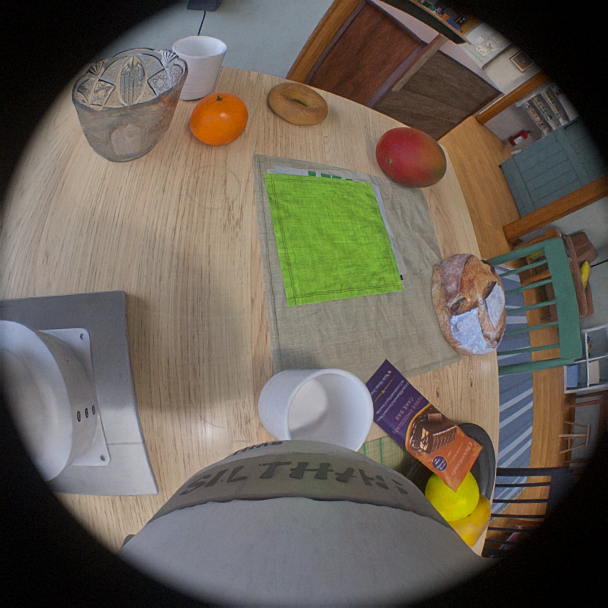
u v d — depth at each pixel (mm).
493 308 386
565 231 1993
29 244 198
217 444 250
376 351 357
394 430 303
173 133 308
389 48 851
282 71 801
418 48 751
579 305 1855
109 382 207
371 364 349
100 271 238
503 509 1490
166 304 264
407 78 890
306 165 385
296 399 286
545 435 2013
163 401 239
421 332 400
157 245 273
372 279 376
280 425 205
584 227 1849
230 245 309
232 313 293
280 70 796
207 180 315
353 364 338
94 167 251
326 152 411
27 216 198
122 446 195
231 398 270
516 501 546
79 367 179
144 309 253
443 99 1172
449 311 395
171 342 258
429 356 396
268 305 311
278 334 308
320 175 387
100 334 213
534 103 2499
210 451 245
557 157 2052
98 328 214
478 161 2506
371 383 339
